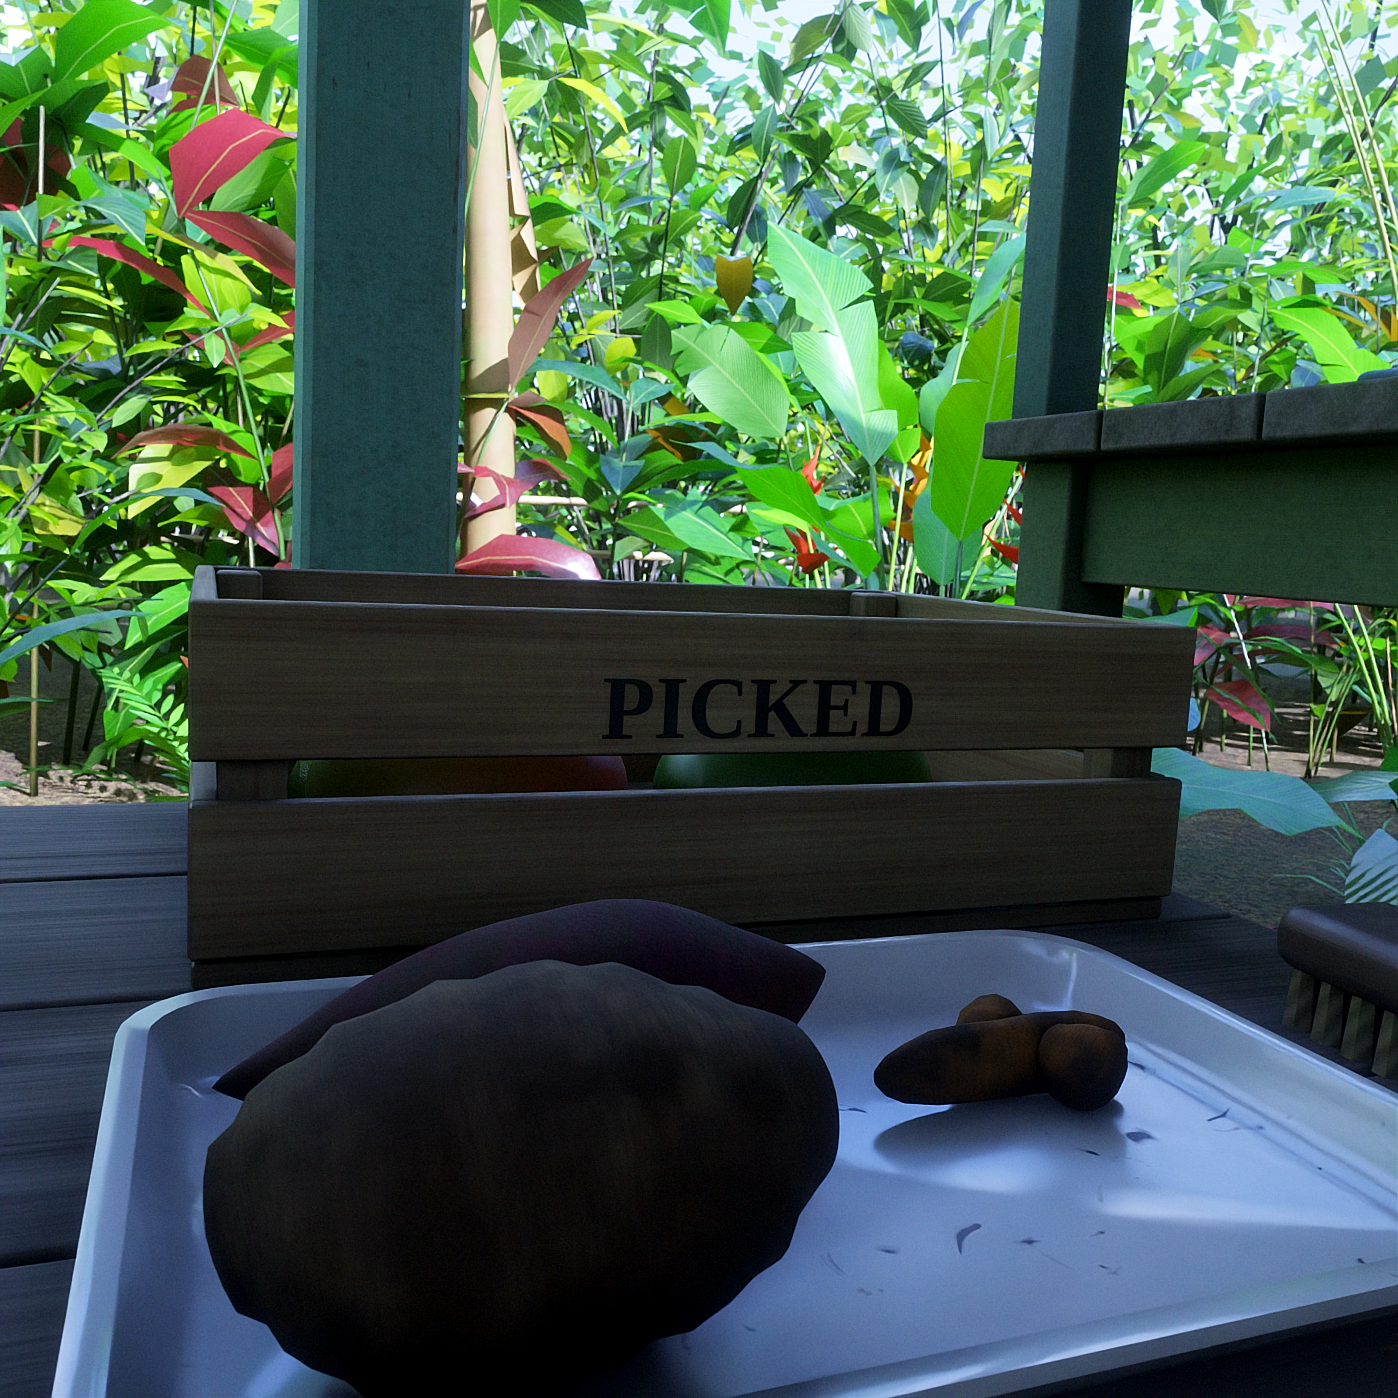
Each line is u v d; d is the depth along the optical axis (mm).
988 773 672
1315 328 4723
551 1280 201
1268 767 5832
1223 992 469
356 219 715
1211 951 517
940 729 502
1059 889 533
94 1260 229
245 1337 241
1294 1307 234
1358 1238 297
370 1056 216
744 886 481
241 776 420
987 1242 288
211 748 406
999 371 2285
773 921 488
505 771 469
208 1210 214
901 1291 267
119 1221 242
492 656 435
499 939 309
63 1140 316
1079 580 793
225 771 418
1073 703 523
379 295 724
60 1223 280
